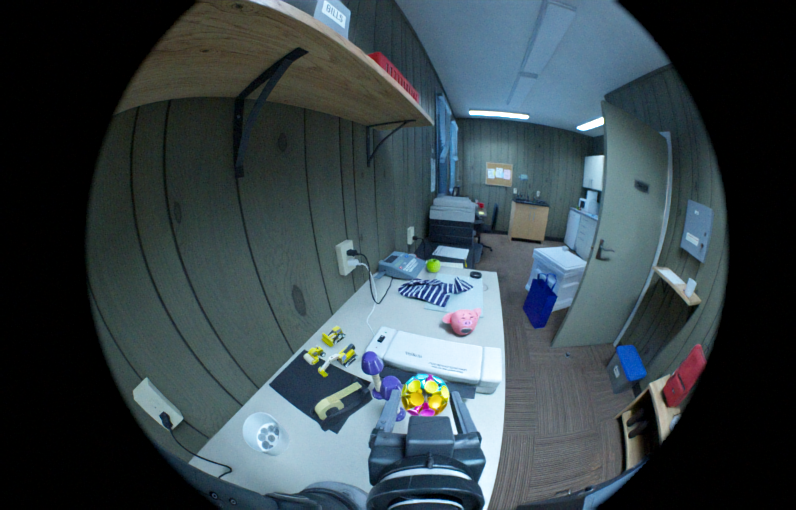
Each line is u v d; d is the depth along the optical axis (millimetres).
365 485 167
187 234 204
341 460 217
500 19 647
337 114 530
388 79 329
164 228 152
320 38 148
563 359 1163
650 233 698
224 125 227
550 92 1635
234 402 249
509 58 1190
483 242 3924
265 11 55
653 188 584
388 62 338
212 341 243
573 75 1016
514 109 2685
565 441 504
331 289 667
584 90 1186
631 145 586
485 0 476
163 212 146
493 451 224
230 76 145
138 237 95
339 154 614
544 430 658
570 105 1764
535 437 636
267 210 391
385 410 157
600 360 981
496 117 3377
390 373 418
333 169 601
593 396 711
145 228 110
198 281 230
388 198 1048
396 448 89
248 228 346
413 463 66
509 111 2793
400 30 792
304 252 530
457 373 377
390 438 101
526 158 3585
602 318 1069
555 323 1596
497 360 396
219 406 202
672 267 466
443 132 2132
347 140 639
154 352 93
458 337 573
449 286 842
